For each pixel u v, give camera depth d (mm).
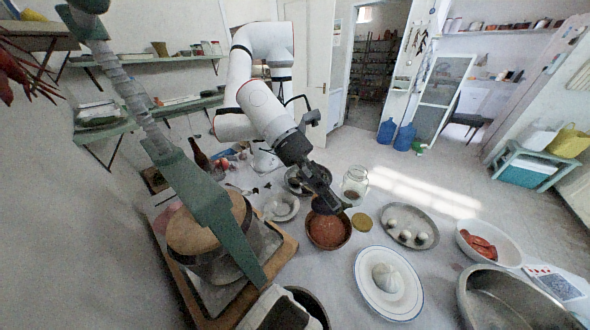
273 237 493
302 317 341
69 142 471
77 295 188
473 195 1729
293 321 348
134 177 1071
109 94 1122
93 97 1066
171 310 356
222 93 1674
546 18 2708
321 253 489
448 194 1757
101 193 446
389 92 2548
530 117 1725
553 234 1306
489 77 3526
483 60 3419
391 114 2695
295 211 597
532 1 2714
